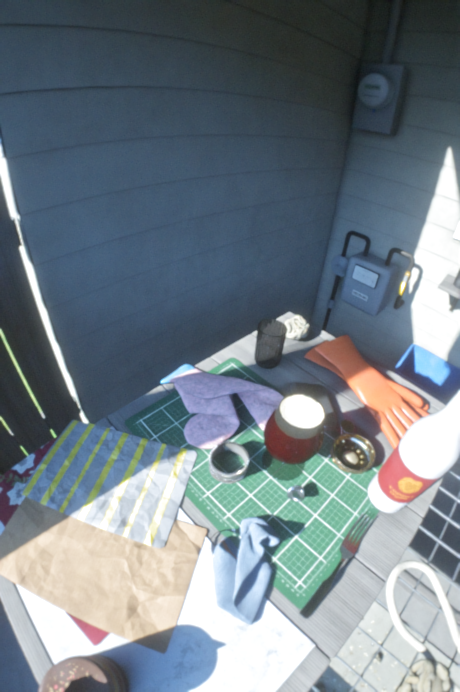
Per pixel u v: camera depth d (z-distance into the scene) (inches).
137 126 30.83
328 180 61.68
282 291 71.58
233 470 20.75
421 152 49.42
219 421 23.54
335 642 12.52
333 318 84.94
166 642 12.48
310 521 17.94
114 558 15.68
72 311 38.19
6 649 30.11
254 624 13.37
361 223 66.51
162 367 56.32
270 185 50.83
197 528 17.47
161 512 18.09
